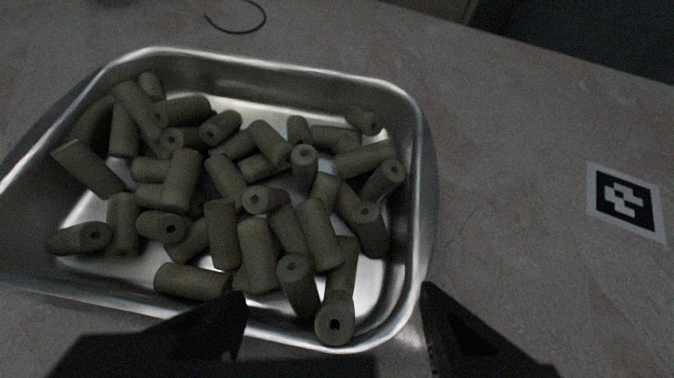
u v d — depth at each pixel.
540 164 0.335
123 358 0.075
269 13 0.466
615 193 0.318
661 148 0.355
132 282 0.249
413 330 0.241
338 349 0.179
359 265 0.265
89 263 0.256
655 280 0.271
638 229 0.297
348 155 0.266
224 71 0.329
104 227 0.234
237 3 0.477
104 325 0.233
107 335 0.081
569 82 0.411
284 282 0.197
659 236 0.294
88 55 0.396
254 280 0.210
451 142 0.346
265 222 0.234
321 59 0.413
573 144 0.352
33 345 0.224
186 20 0.447
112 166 0.307
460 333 0.108
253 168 0.286
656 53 1.067
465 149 0.341
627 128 0.370
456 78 0.405
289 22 0.456
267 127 0.281
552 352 0.237
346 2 0.493
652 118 0.381
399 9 0.489
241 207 0.266
